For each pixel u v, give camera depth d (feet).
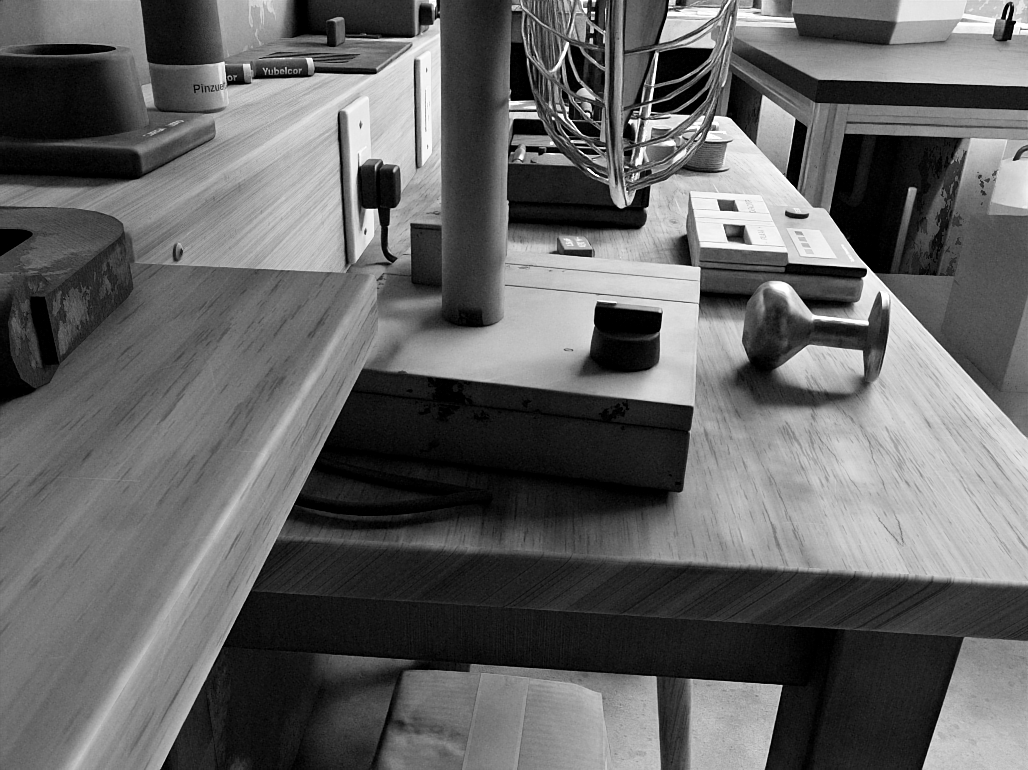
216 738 3.025
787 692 1.783
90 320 0.703
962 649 4.795
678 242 2.591
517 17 7.797
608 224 2.703
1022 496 1.408
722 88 7.465
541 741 2.685
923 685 1.540
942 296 7.525
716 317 2.066
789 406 1.668
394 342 1.480
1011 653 4.776
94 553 0.478
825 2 6.373
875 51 5.685
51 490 0.531
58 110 1.368
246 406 0.632
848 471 1.463
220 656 3.022
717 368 1.813
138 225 1.143
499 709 2.789
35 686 0.392
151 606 0.441
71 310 0.670
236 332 0.751
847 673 1.540
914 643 1.503
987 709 4.415
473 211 1.460
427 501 1.292
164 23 1.774
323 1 3.463
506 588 1.264
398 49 2.951
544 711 2.790
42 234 0.759
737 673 1.650
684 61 9.644
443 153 1.452
